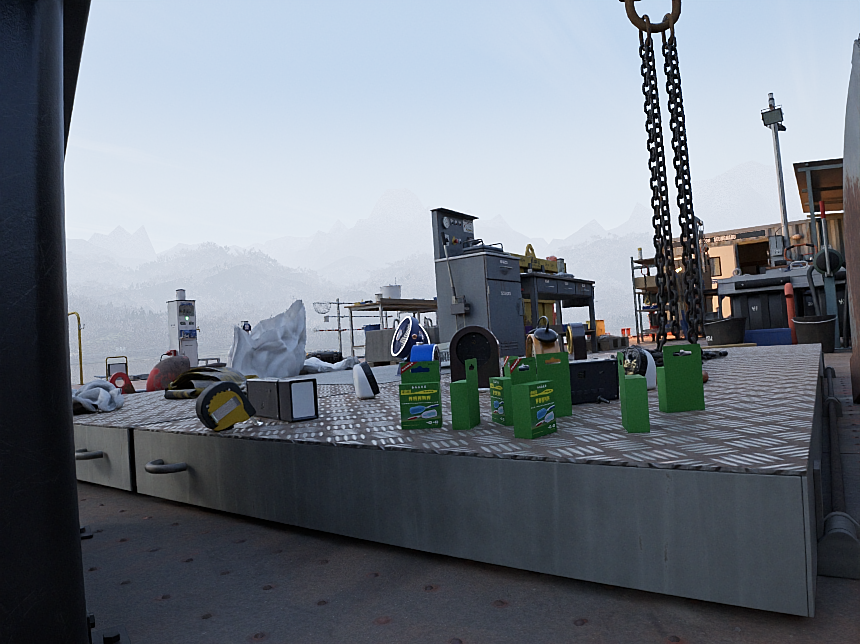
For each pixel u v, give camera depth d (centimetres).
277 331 265.2
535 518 56.6
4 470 37.6
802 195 1076.5
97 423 110.6
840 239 1229.2
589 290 637.5
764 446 52.8
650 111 176.4
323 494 73.6
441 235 472.1
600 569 52.8
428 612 52.6
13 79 39.3
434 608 53.4
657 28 174.8
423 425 79.3
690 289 175.8
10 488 37.7
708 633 45.0
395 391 143.9
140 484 100.0
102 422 111.9
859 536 55.8
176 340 767.4
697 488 48.0
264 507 80.4
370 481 69.0
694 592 48.1
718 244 1375.0
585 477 53.7
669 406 78.1
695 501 48.1
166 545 75.7
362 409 108.1
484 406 100.3
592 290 645.0
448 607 53.4
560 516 55.1
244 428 91.0
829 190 977.2
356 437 75.3
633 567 51.1
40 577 38.3
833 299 397.5
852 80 131.3
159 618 54.1
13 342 38.4
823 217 389.8
